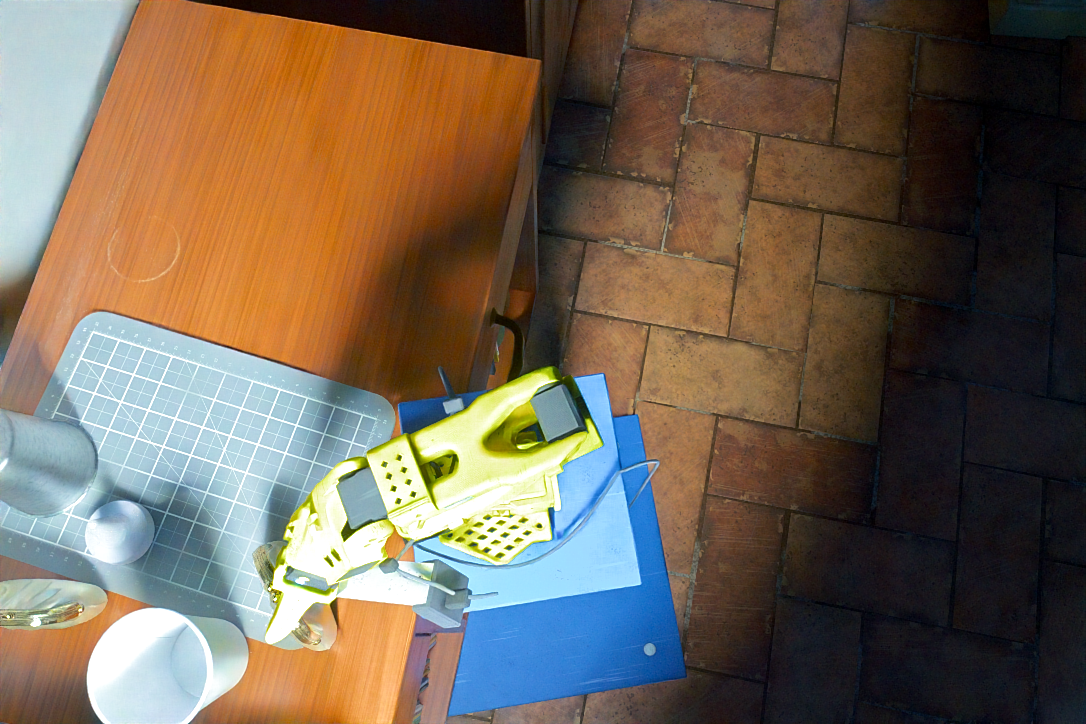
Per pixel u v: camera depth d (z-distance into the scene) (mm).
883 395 1529
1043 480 1488
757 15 1741
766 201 1632
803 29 1732
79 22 895
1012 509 1474
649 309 1573
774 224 1617
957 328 1561
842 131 1670
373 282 816
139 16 896
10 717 713
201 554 745
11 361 796
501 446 590
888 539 1461
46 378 791
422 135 858
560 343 1556
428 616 610
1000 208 1625
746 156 1656
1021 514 1471
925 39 1725
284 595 623
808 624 1424
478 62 880
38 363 795
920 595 1436
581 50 1720
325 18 1124
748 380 1536
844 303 1575
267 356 796
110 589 737
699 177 1644
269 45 886
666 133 1670
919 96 1692
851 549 1456
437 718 1253
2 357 873
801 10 1744
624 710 1389
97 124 862
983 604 1432
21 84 829
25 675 722
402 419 742
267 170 848
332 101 868
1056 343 1553
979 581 1442
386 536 568
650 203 1630
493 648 1403
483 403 568
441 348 798
